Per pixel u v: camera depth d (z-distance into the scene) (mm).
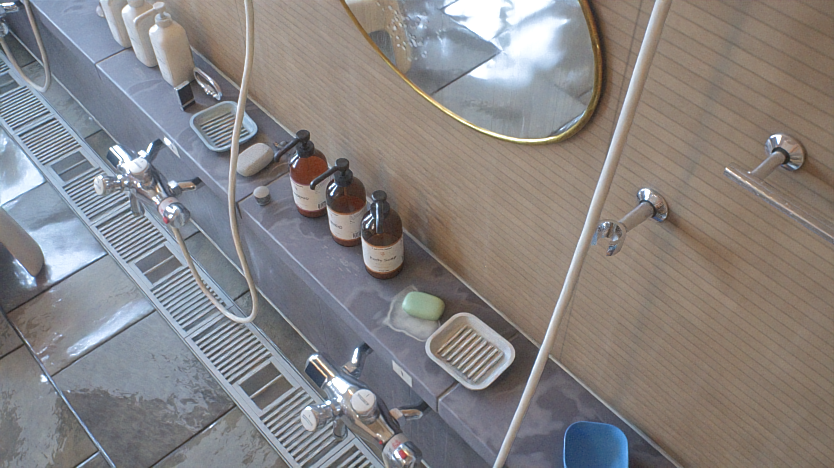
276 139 1788
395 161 1494
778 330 972
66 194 2369
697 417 1199
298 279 1826
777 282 932
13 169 2434
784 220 875
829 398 969
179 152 1798
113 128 2441
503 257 1382
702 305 1054
